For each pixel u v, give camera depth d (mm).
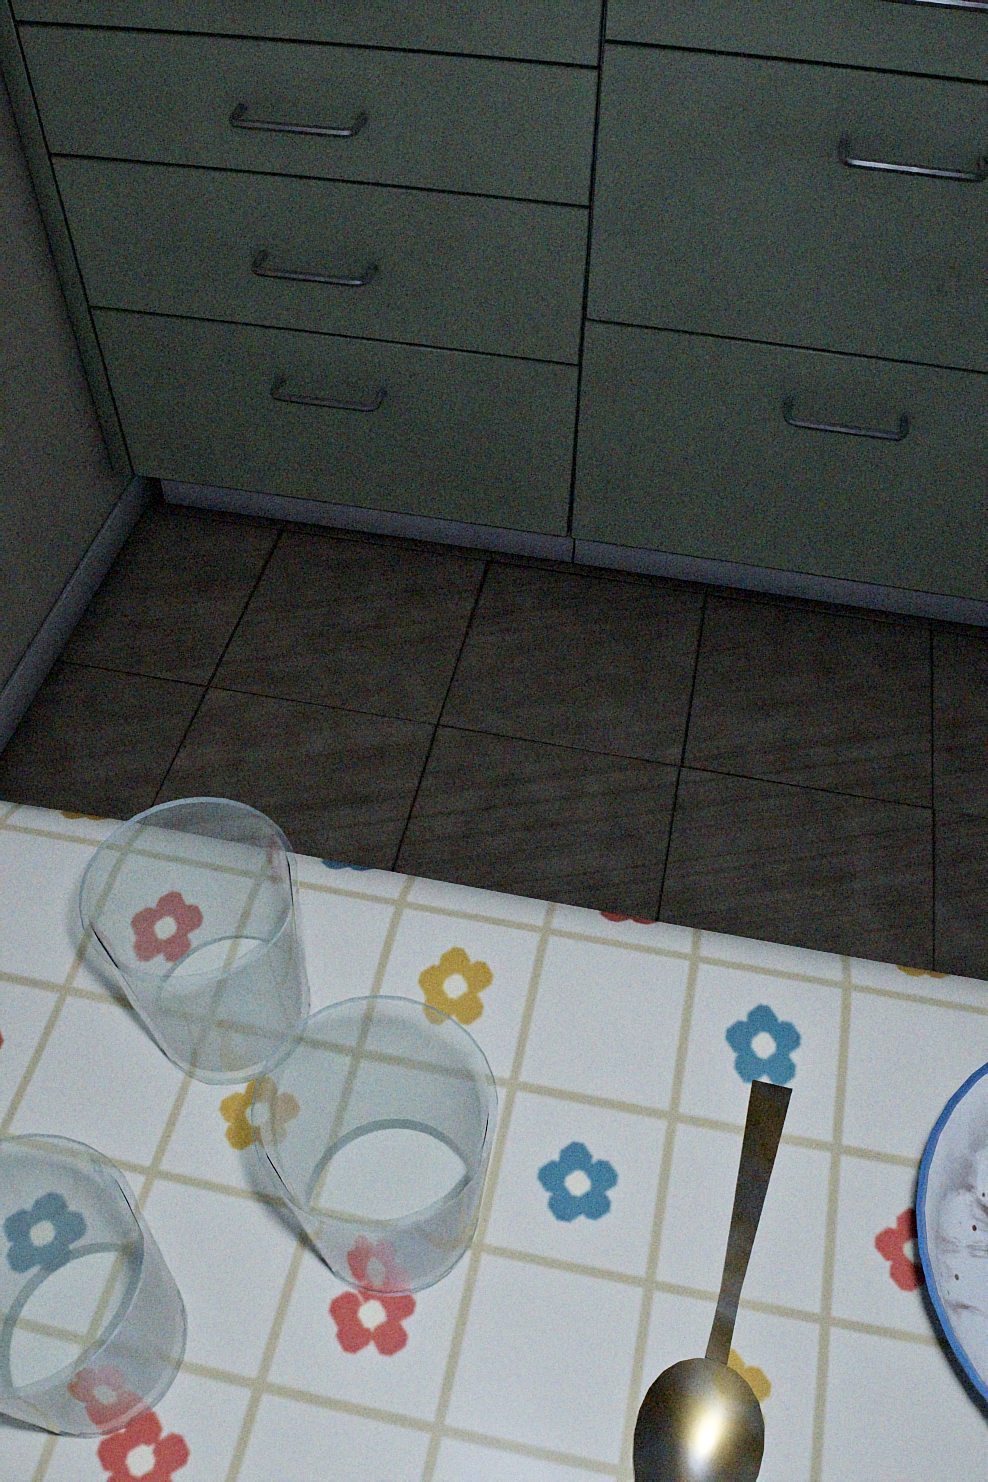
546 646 1618
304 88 1212
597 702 1559
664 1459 383
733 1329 402
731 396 1384
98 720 1538
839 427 1341
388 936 496
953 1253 404
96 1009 481
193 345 1486
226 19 1174
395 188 1278
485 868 1404
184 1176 441
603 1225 431
